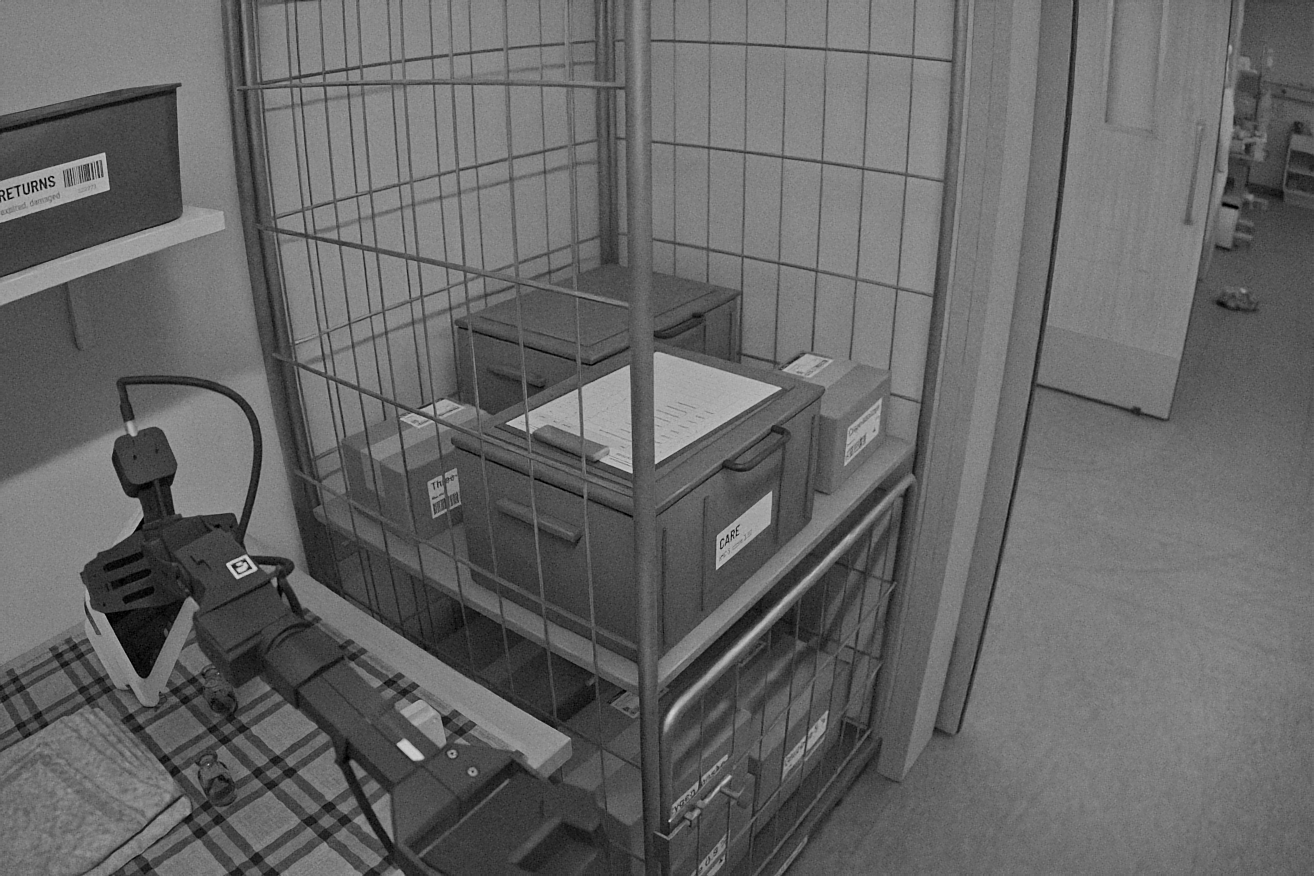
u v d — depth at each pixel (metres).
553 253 1.746
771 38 1.499
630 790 1.286
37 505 1.021
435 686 1.033
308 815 0.843
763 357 1.775
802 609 1.960
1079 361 3.789
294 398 1.273
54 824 0.748
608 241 1.767
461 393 1.648
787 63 1.501
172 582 0.613
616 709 1.442
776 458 1.160
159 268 1.096
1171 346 3.502
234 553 0.612
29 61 0.853
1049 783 1.923
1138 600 2.530
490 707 1.005
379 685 1.029
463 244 0.891
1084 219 3.540
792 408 1.162
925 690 1.856
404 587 1.655
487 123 1.510
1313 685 2.115
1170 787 1.865
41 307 0.964
